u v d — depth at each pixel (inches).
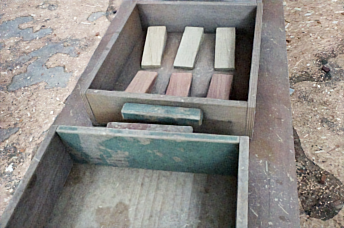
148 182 19.54
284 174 19.47
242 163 16.06
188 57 26.63
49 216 18.51
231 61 25.86
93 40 44.68
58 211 18.79
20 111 36.36
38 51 44.10
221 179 19.22
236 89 24.27
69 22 48.55
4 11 52.82
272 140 21.24
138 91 23.87
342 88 34.20
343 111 32.07
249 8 26.96
